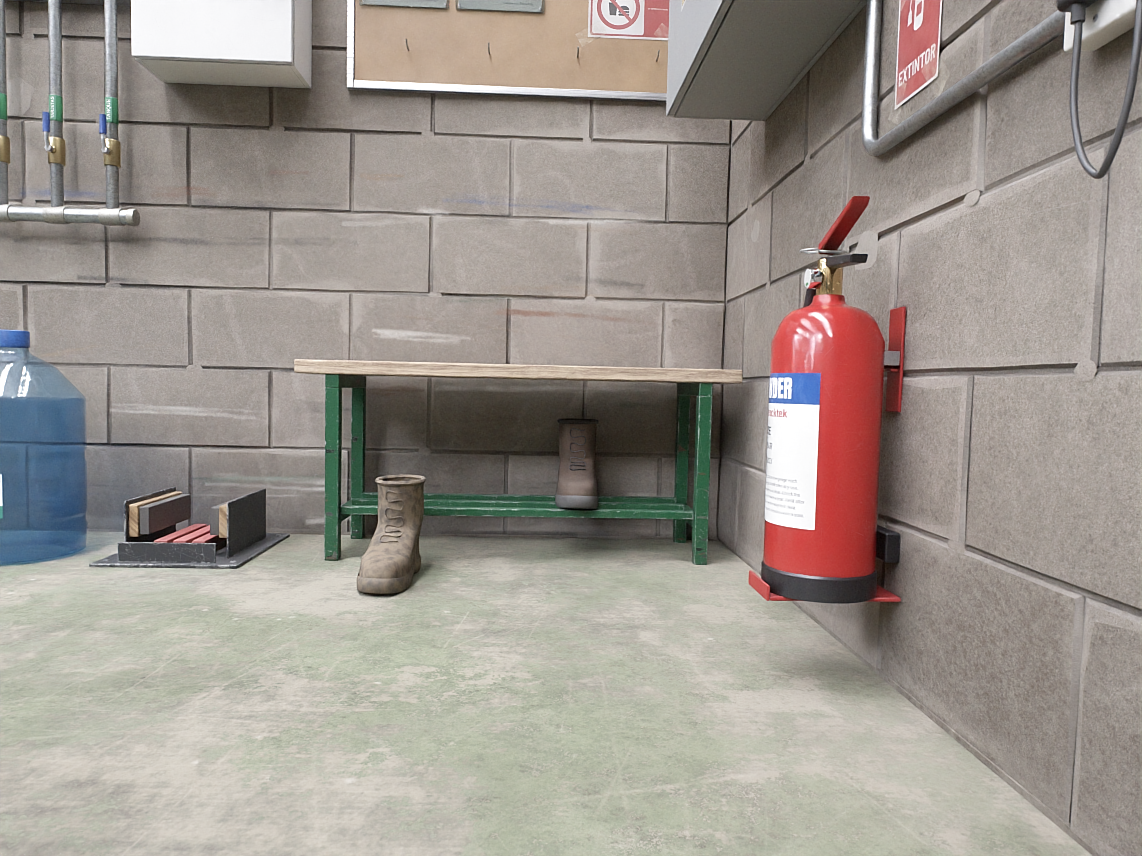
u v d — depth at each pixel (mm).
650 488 2088
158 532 1851
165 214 1988
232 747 855
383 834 697
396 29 1977
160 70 1891
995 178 863
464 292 2034
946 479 946
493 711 965
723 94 1584
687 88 1564
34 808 726
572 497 1766
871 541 1037
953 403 935
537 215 2036
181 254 1996
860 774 826
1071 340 731
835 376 1004
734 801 766
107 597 1423
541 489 2073
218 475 2032
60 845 670
